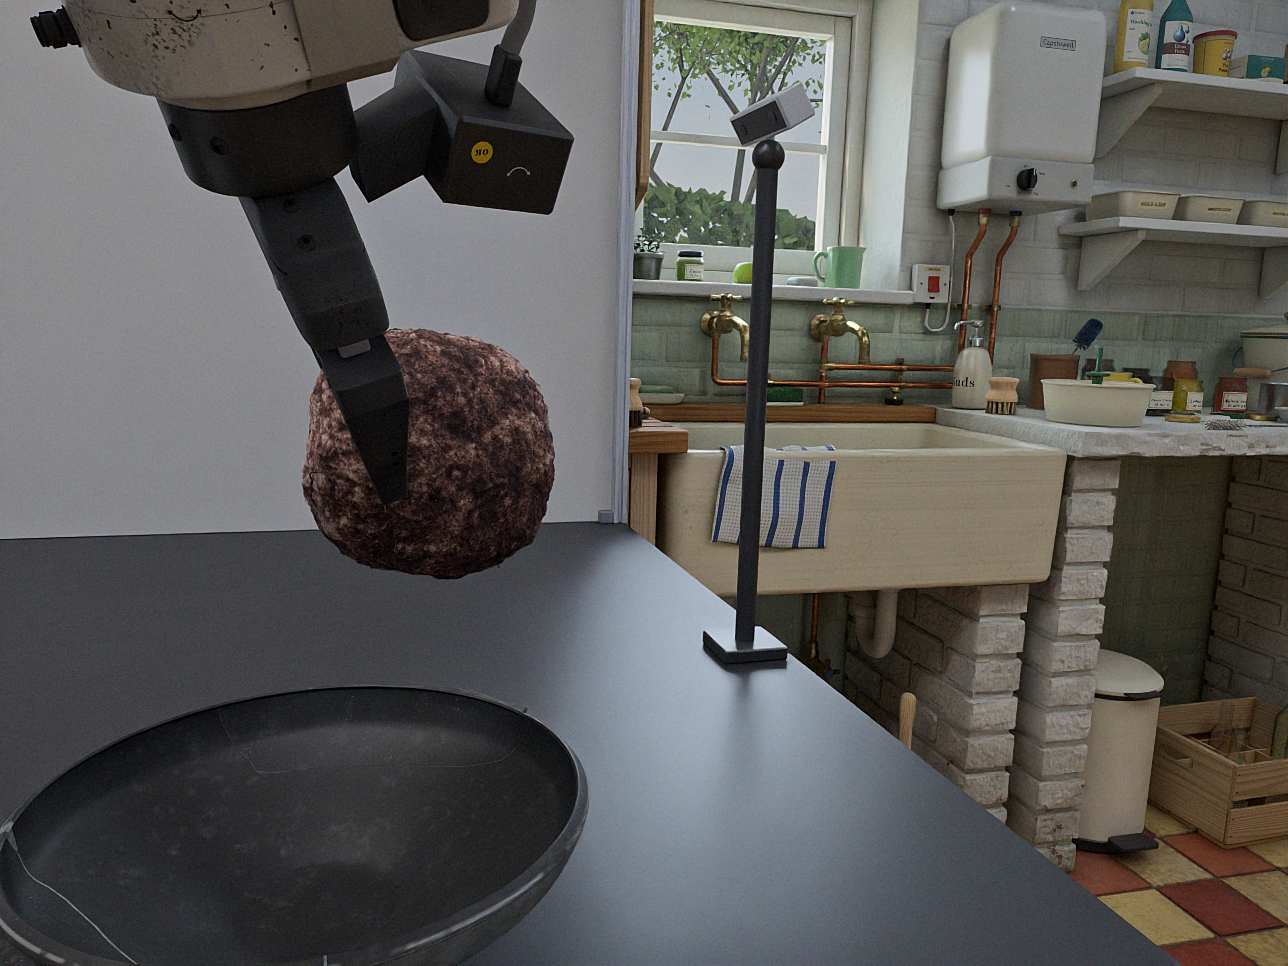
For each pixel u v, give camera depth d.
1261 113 2.261
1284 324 2.259
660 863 0.506
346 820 0.486
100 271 1.156
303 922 0.422
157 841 0.442
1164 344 2.356
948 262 2.167
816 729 0.682
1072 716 1.794
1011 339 2.244
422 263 1.260
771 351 2.094
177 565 1.078
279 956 0.397
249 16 0.254
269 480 1.252
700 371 2.060
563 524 1.362
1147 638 2.497
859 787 0.597
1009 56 1.889
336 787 0.502
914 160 2.103
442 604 0.958
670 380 2.047
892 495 1.597
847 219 2.318
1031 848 0.531
